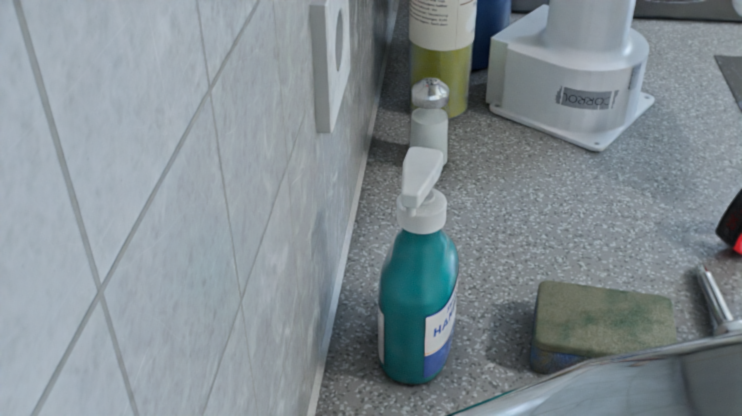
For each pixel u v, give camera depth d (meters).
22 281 0.160
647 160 0.770
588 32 0.757
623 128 0.807
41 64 0.162
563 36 0.772
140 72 0.214
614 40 0.765
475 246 0.672
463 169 0.761
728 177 0.747
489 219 0.701
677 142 0.795
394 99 0.865
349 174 0.679
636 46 0.795
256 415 0.379
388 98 0.867
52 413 0.176
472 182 0.744
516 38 0.810
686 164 0.764
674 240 0.676
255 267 0.360
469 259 0.659
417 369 0.542
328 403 0.544
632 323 0.557
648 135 0.805
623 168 0.760
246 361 0.353
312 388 0.546
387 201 0.722
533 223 0.696
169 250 0.246
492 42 0.815
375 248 0.671
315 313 0.540
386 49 0.950
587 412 0.111
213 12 0.275
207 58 0.272
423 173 0.471
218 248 0.299
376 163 0.770
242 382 0.348
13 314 0.157
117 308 0.208
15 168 0.155
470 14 0.768
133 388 0.223
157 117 0.229
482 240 0.678
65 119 0.174
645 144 0.792
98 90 0.189
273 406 0.418
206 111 0.274
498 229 0.690
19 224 0.158
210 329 0.295
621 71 0.761
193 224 0.267
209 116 0.278
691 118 0.830
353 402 0.545
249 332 0.355
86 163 0.186
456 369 0.567
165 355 0.247
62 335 0.179
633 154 0.778
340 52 0.527
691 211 0.707
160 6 0.226
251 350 0.361
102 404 0.202
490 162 0.770
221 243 0.302
